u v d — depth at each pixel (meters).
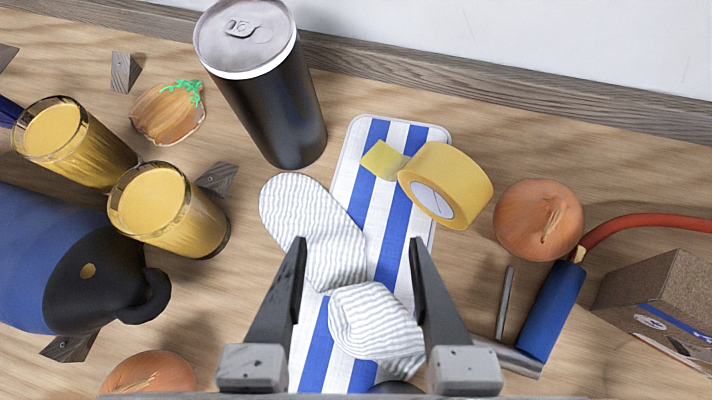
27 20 0.611
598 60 0.396
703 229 0.377
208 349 0.399
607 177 0.425
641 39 0.360
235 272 0.427
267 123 0.364
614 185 0.421
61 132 0.392
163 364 0.340
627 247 0.396
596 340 0.368
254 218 0.448
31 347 0.418
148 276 0.365
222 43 0.309
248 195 0.460
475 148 0.454
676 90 0.400
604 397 0.350
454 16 0.401
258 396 0.092
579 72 0.417
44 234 0.340
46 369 0.408
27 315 0.328
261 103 0.335
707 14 0.322
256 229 0.443
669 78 0.389
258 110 0.344
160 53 0.557
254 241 0.438
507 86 0.436
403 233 0.421
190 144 0.495
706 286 0.278
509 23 0.388
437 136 0.460
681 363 0.354
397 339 0.359
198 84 0.517
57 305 0.327
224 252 0.436
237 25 0.312
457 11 0.394
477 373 0.102
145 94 0.519
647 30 0.350
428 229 0.420
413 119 0.476
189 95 0.510
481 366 0.103
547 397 0.101
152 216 0.347
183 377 0.345
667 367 0.354
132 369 0.329
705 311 0.273
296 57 0.323
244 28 0.310
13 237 0.344
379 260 0.413
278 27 0.311
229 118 0.504
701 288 0.278
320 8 0.448
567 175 0.431
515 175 0.437
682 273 0.283
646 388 0.350
